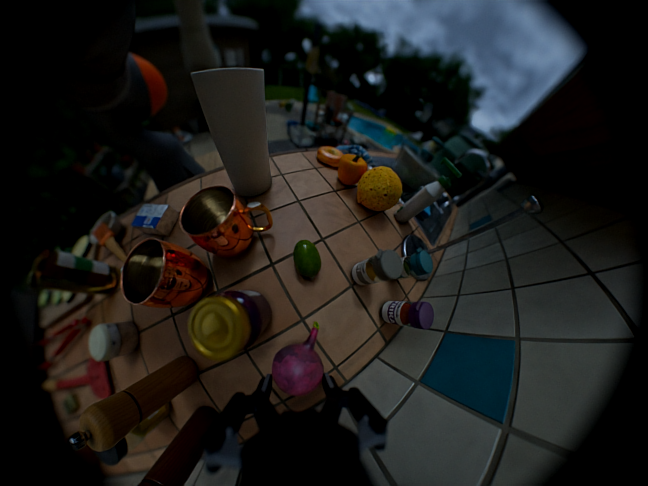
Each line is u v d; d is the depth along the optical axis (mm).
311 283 209
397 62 4370
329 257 236
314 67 1051
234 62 910
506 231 151
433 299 214
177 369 70
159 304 71
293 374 96
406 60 3870
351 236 269
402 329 203
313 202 280
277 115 2583
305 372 100
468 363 64
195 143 1425
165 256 79
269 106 2972
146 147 132
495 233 184
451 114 5475
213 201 150
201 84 50
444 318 149
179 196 194
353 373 158
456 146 570
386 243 290
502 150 215
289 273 206
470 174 575
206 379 96
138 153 122
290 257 218
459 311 135
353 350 176
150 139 132
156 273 101
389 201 249
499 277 108
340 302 207
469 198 594
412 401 70
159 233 142
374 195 248
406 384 95
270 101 3388
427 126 8207
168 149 191
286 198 266
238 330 77
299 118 2736
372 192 247
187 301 108
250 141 141
